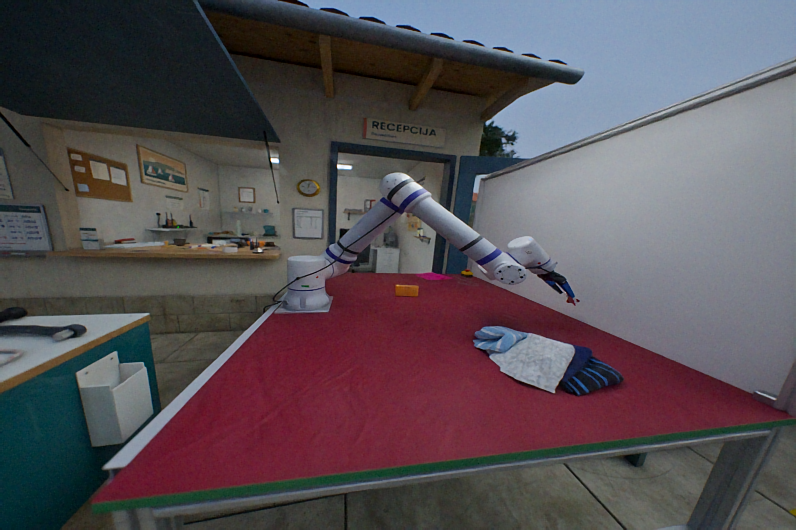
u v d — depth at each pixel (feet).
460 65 4.914
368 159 10.817
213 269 6.076
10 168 4.886
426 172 10.002
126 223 7.705
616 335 2.835
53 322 2.031
